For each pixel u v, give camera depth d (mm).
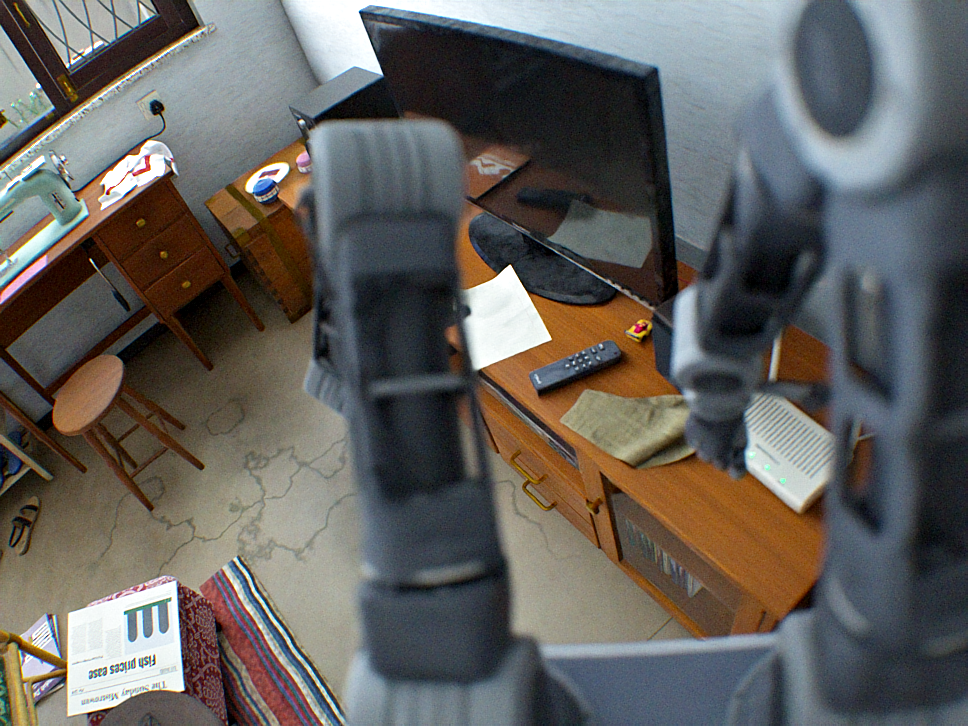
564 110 890
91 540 2000
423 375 398
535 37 862
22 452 2115
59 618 1823
